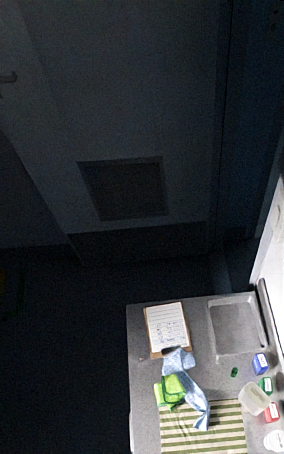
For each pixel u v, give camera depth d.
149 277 2.054
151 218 1.758
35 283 2.039
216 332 0.883
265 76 1.310
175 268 2.081
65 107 1.219
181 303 0.919
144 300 1.987
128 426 1.687
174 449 0.764
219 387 0.825
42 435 1.671
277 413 0.727
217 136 1.422
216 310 0.910
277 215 0.640
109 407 1.727
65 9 0.987
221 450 0.763
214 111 1.328
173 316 0.901
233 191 1.794
